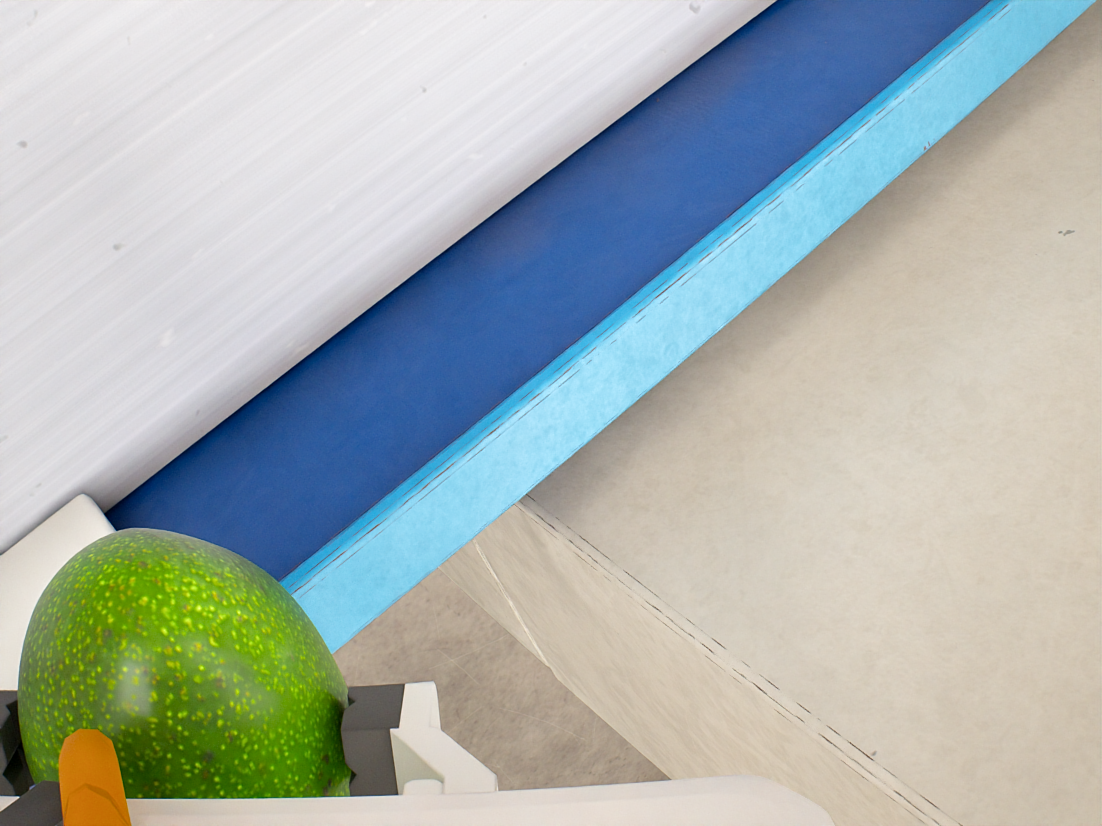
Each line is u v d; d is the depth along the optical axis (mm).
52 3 503
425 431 571
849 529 587
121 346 570
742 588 583
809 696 533
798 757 559
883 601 555
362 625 548
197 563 228
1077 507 555
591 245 625
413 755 218
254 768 218
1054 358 617
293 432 596
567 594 702
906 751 501
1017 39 667
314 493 564
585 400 577
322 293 620
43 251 535
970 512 572
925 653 530
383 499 545
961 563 555
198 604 222
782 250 616
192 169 562
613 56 671
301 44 572
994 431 599
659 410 675
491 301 619
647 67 685
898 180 742
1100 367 604
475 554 833
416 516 545
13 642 518
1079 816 458
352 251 622
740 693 565
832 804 564
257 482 580
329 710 235
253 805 190
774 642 557
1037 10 669
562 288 610
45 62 509
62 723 214
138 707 212
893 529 579
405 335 620
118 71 529
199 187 567
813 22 701
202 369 597
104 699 212
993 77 665
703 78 694
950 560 558
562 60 654
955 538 565
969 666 519
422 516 546
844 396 643
